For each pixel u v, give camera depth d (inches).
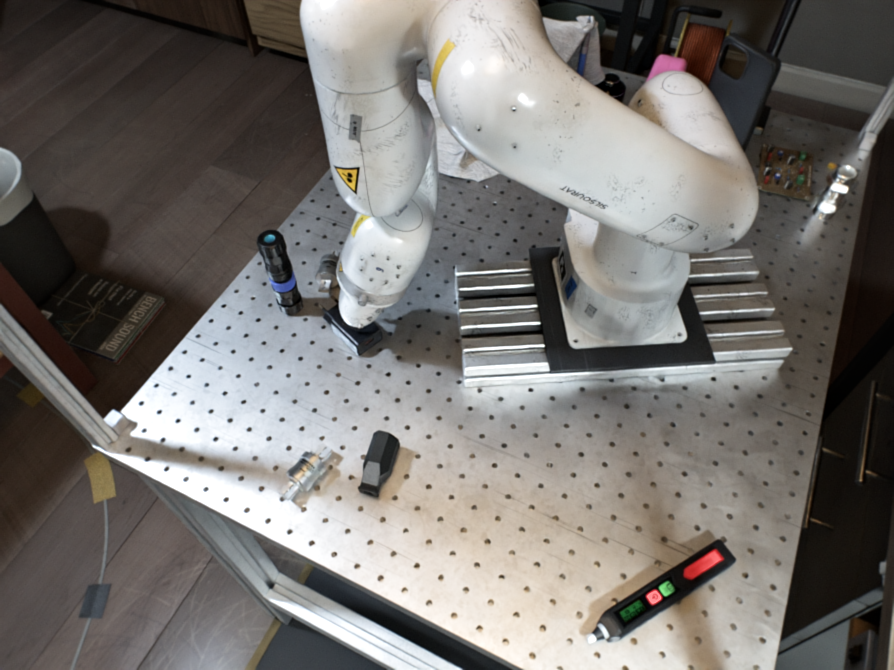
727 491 27.23
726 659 23.68
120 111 91.98
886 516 34.24
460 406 29.68
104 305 71.12
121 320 69.94
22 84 95.92
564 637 24.18
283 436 28.97
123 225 79.47
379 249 24.71
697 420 29.09
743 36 89.29
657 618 24.50
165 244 77.58
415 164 22.20
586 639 24.13
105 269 75.53
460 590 25.17
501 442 28.64
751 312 30.59
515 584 25.27
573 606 24.78
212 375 30.81
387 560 25.86
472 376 29.80
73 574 56.16
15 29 104.20
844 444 43.94
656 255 25.85
